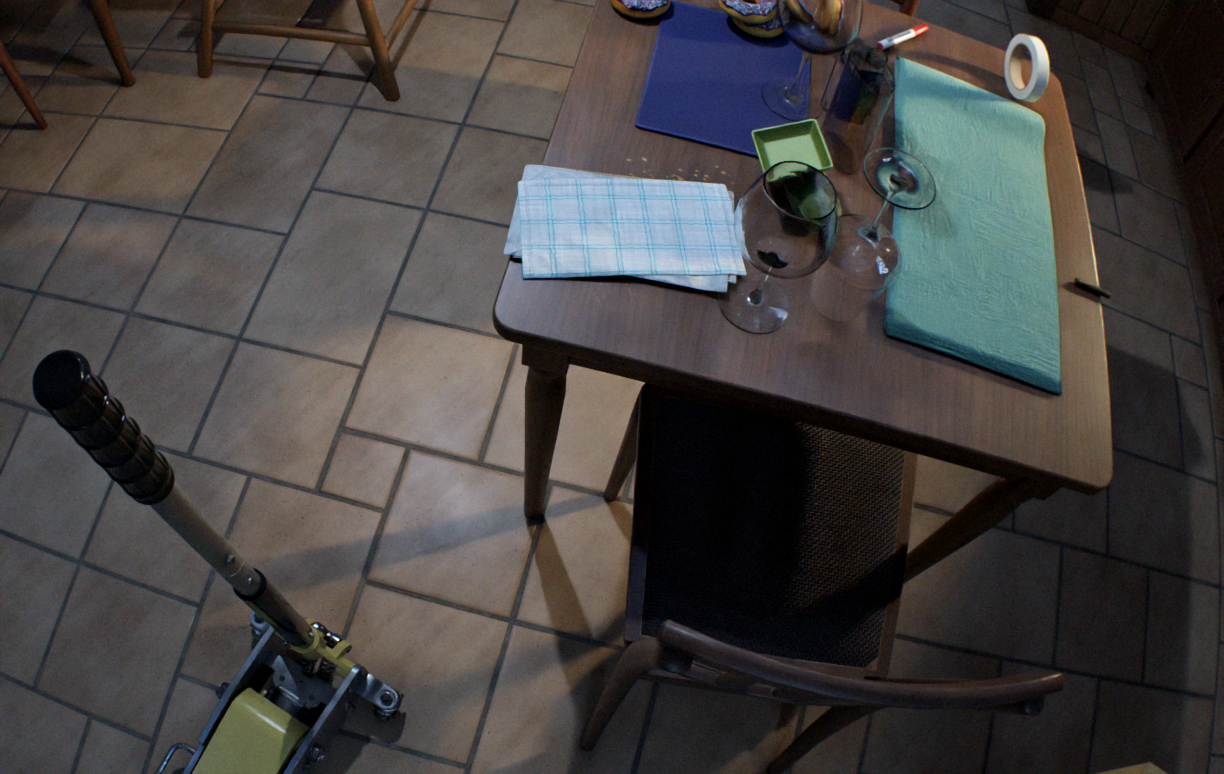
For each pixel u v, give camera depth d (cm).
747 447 123.2
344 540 168.2
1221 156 172.5
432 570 165.5
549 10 228.2
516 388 180.4
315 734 138.4
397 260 193.6
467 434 176.5
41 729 152.7
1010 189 108.0
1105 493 167.4
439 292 190.0
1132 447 171.7
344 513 170.4
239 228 198.7
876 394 95.8
